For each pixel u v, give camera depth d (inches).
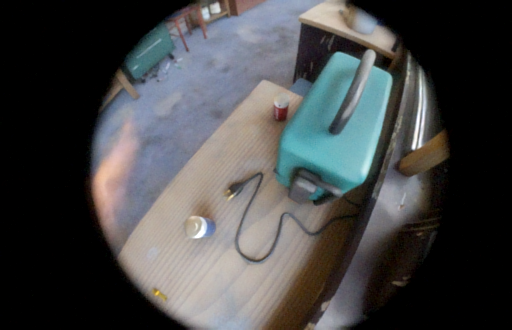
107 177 47.84
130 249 10.83
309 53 30.89
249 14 87.87
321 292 8.23
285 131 7.10
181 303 9.56
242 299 9.83
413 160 8.61
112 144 52.91
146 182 47.24
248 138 14.51
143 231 11.42
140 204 44.59
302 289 10.05
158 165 49.43
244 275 10.42
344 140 6.78
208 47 73.59
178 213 12.01
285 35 76.84
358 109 7.44
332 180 7.23
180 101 59.68
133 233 11.33
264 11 89.49
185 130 54.38
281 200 12.38
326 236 11.36
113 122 57.03
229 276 10.39
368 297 7.20
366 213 9.14
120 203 44.53
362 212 9.57
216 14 80.58
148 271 10.30
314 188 7.01
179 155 50.72
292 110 15.70
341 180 6.78
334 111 7.37
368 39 22.79
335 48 27.11
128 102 60.88
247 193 12.60
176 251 10.95
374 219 8.77
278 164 9.31
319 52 29.53
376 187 9.74
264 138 14.50
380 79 8.34
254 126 15.00
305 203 12.28
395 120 12.11
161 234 11.38
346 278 7.66
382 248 8.15
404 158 9.78
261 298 9.86
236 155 13.87
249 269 10.58
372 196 9.55
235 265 10.67
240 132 14.76
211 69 66.58
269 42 74.14
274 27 80.35
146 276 10.13
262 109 15.77
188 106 58.56
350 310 7.00
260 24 81.93
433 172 9.82
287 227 11.63
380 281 7.45
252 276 10.40
